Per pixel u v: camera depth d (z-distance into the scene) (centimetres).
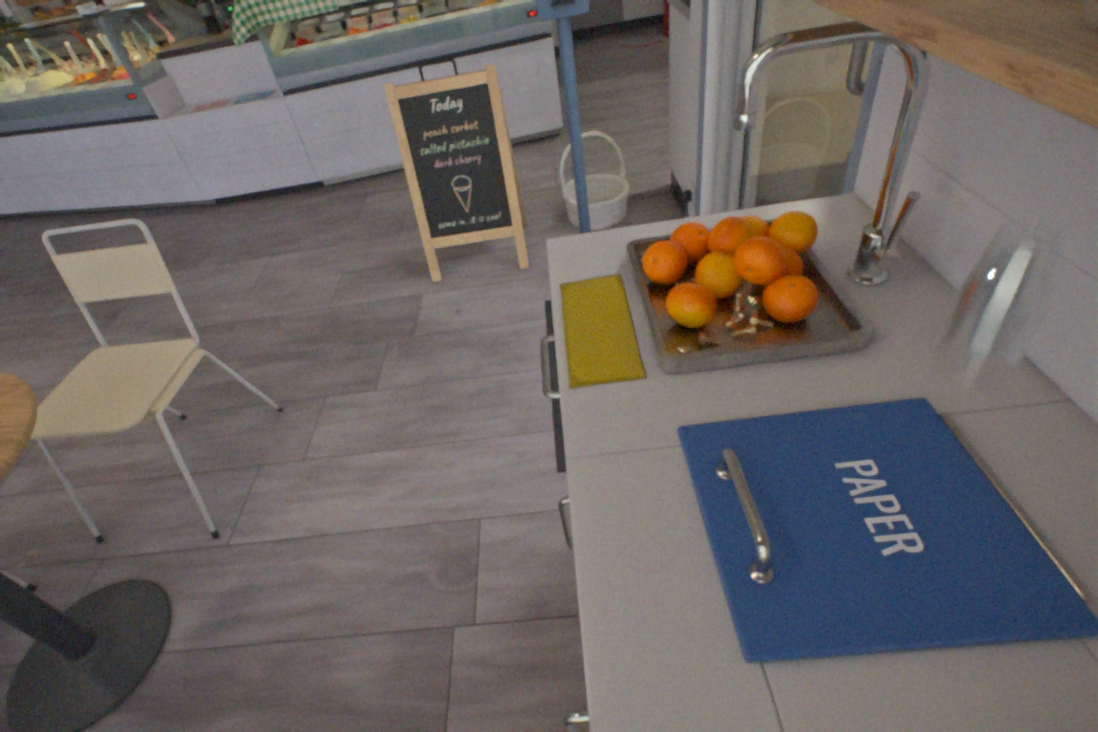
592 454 64.8
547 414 192.1
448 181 246.5
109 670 146.2
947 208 74.8
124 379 167.3
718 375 70.8
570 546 96.5
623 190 287.2
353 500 178.0
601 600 52.0
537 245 277.9
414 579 154.2
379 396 213.0
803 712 43.1
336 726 129.8
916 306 74.3
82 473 207.6
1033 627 43.9
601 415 68.9
